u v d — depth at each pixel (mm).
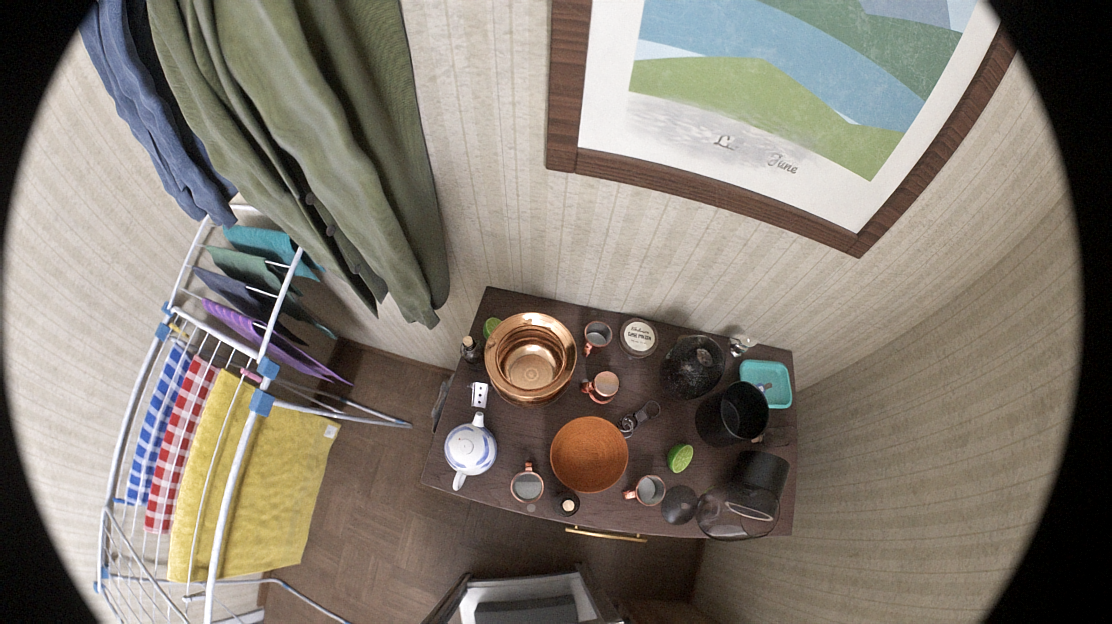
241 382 441
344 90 199
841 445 539
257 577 767
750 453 433
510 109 322
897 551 258
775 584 542
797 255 384
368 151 256
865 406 498
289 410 634
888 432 406
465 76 292
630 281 546
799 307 476
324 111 177
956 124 114
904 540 256
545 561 1015
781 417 526
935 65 95
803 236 331
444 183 443
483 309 636
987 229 169
